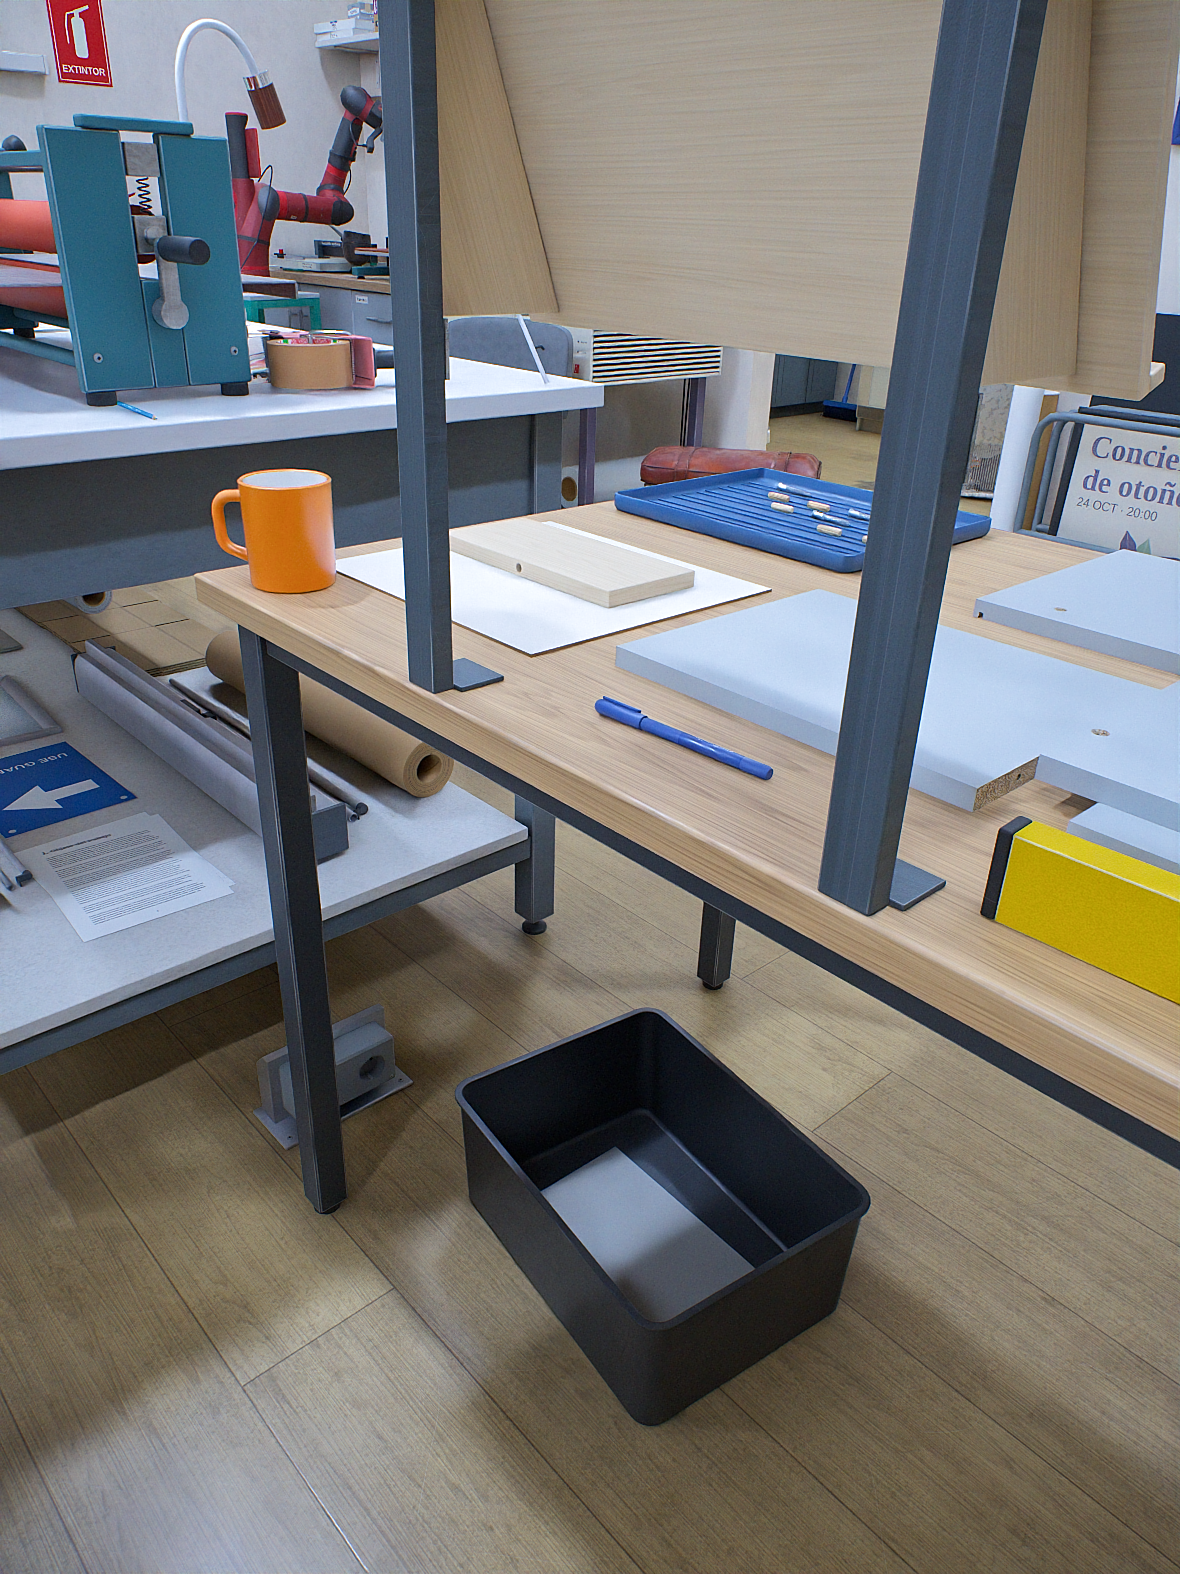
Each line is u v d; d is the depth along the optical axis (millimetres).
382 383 1495
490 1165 1321
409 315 697
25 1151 1475
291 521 970
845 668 830
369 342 1409
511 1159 1259
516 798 1852
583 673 850
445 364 713
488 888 2082
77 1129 1512
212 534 1309
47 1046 1396
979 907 574
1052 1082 544
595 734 750
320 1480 1106
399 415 735
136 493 1234
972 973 523
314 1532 1062
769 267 625
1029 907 545
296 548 982
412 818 1848
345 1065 1508
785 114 563
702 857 635
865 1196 1227
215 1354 1223
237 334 1338
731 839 629
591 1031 1461
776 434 6613
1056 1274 1350
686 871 700
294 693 1093
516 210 721
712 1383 1189
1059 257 485
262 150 4959
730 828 640
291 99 4964
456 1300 1293
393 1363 1220
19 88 4291
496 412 1453
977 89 409
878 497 488
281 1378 1200
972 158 417
